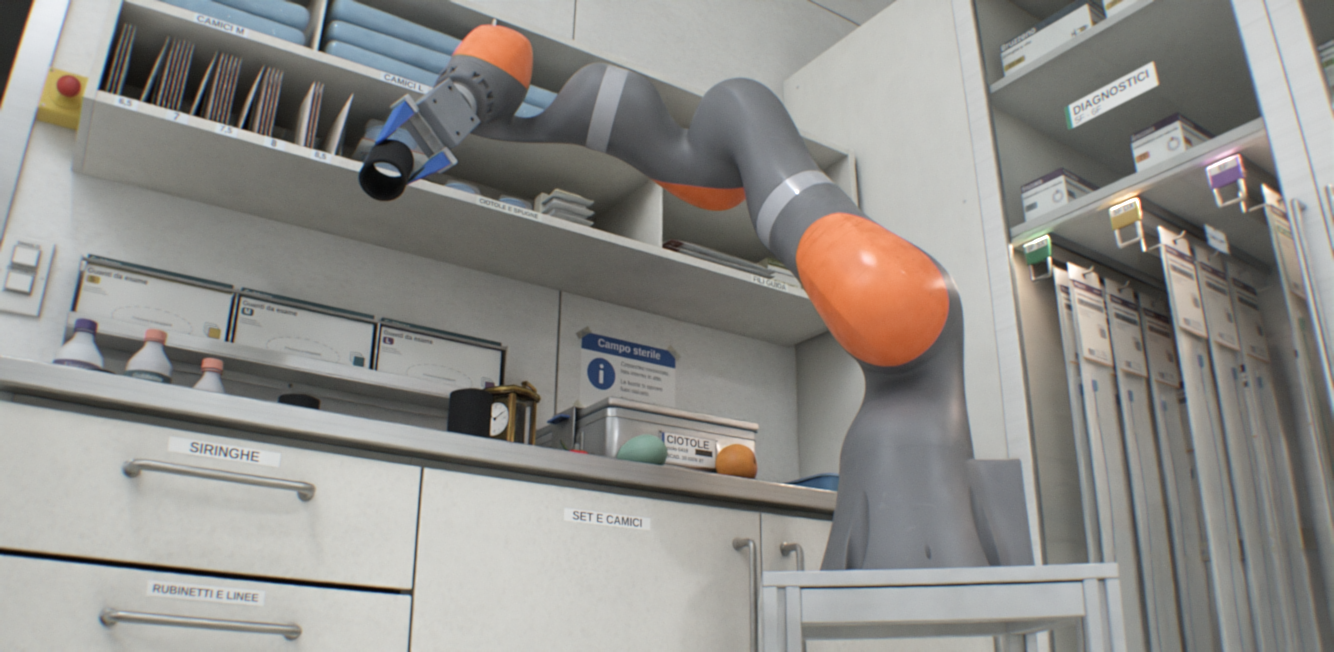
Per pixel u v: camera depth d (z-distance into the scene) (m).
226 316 1.618
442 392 1.794
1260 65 1.531
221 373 1.521
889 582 1.018
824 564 1.190
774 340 2.377
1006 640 1.310
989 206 1.987
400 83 1.709
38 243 1.534
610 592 1.340
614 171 1.994
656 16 2.501
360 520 1.178
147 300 1.550
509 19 1.886
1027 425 1.807
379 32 1.738
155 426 1.074
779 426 2.335
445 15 1.860
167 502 1.059
